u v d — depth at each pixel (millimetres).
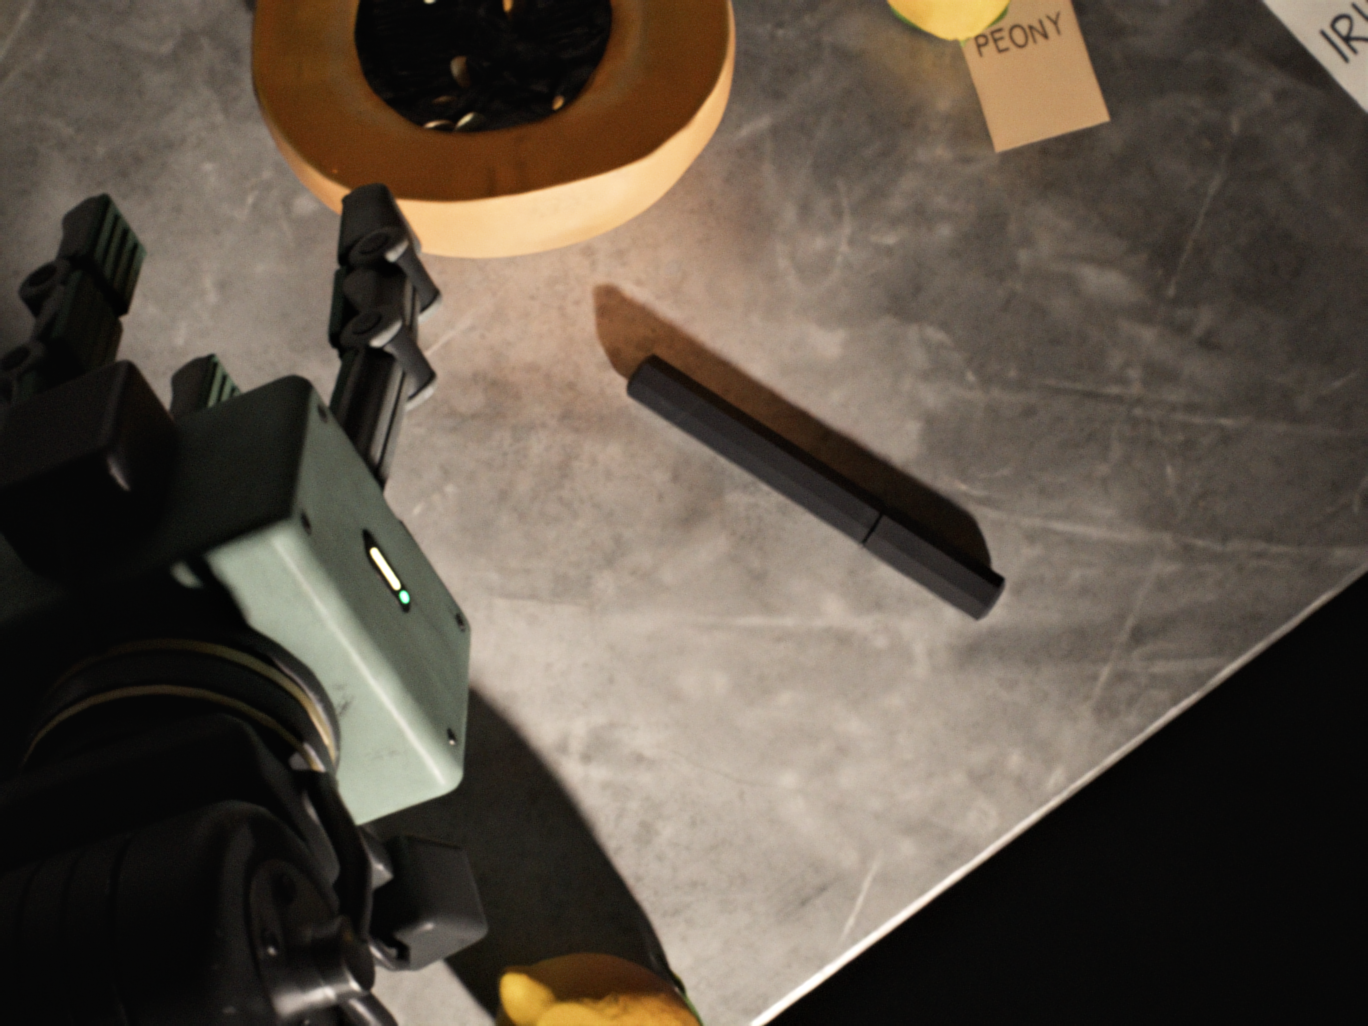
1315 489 958
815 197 964
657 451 954
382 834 939
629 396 948
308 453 633
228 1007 532
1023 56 970
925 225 964
